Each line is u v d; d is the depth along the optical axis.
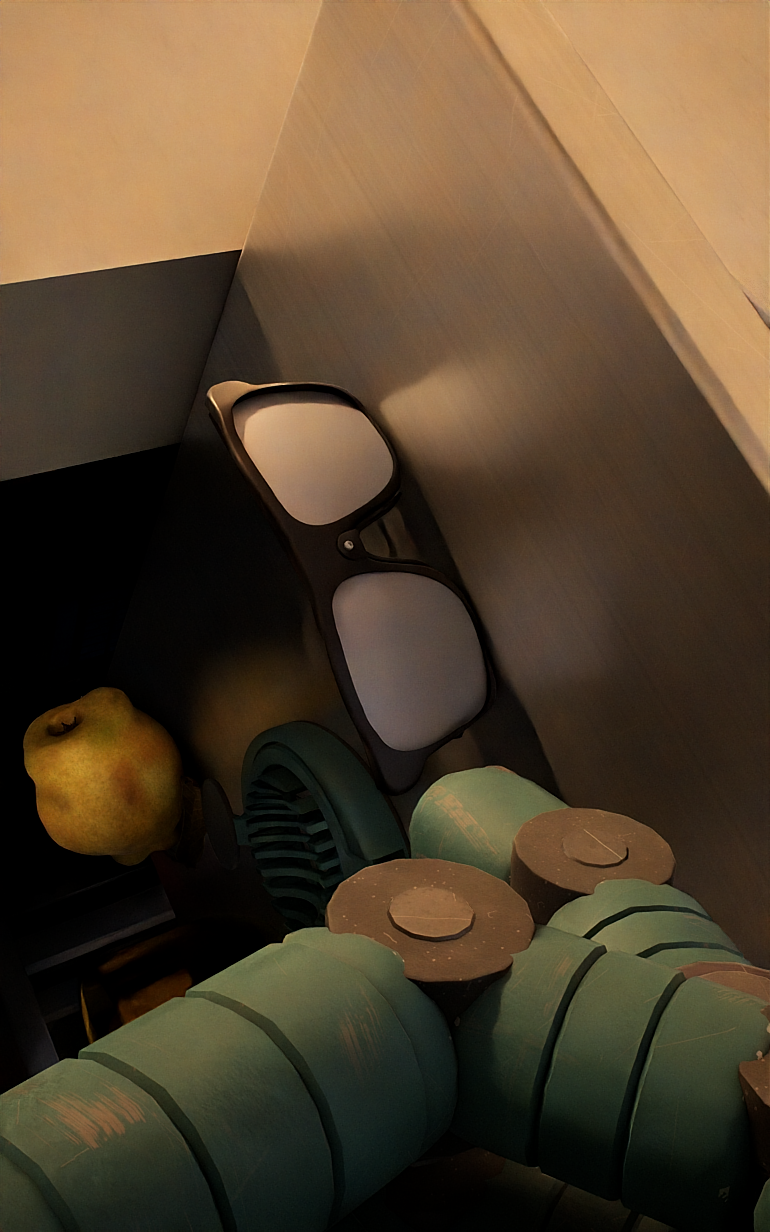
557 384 0.381
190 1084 0.156
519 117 0.368
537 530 0.405
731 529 0.338
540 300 0.378
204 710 0.667
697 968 0.238
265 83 0.582
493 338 0.401
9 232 0.499
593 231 0.354
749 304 0.353
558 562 0.400
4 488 2.995
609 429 0.367
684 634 0.361
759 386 0.337
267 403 0.457
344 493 0.439
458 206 0.400
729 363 0.338
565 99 0.371
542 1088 0.175
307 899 0.571
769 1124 0.163
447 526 0.445
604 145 0.366
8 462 0.578
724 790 0.363
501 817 0.286
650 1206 0.172
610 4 0.692
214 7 0.596
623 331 0.353
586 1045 0.174
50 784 0.664
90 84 0.549
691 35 0.701
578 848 0.273
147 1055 0.161
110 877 3.351
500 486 0.415
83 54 0.557
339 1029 0.169
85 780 0.661
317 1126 0.161
